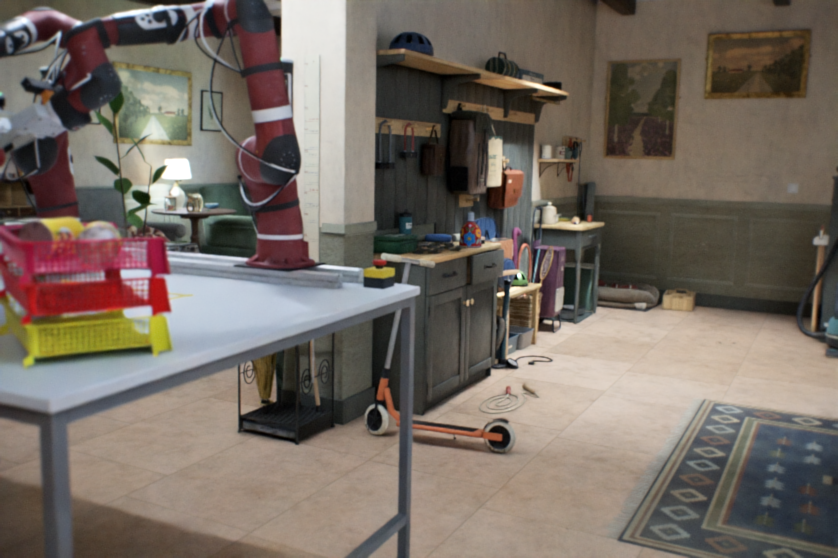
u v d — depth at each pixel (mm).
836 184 5851
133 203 7801
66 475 1288
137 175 7816
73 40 2011
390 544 2731
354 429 3874
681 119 7348
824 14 6736
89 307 1477
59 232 1570
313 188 3866
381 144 4267
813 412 4301
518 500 3106
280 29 9058
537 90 5593
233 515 2924
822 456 3635
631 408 4301
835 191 5859
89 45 2012
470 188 4885
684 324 6583
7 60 6521
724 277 7333
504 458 3540
